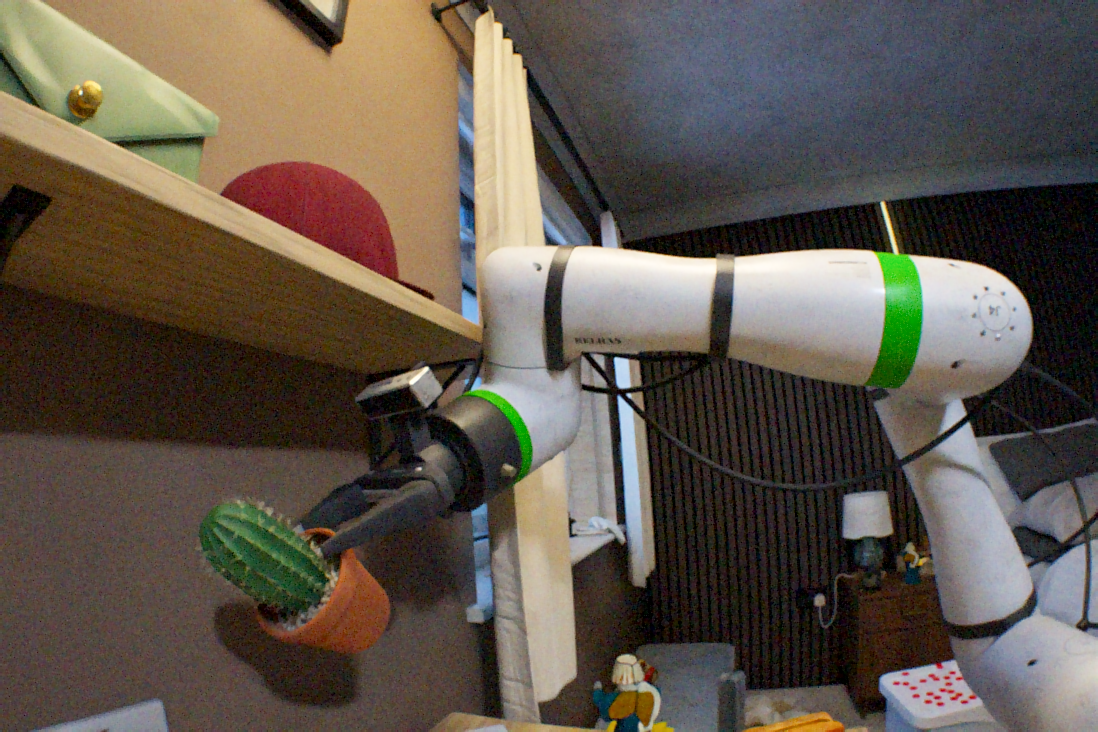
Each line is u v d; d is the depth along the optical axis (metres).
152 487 0.397
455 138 1.072
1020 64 1.216
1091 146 1.551
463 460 0.449
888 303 0.364
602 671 1.622
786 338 0.407
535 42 1.399
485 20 1.030
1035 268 1.814
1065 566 0.980
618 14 1.296
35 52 0.203
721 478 2.314
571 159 1.988
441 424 0.458
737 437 2.312
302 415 0.592
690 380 2.423
